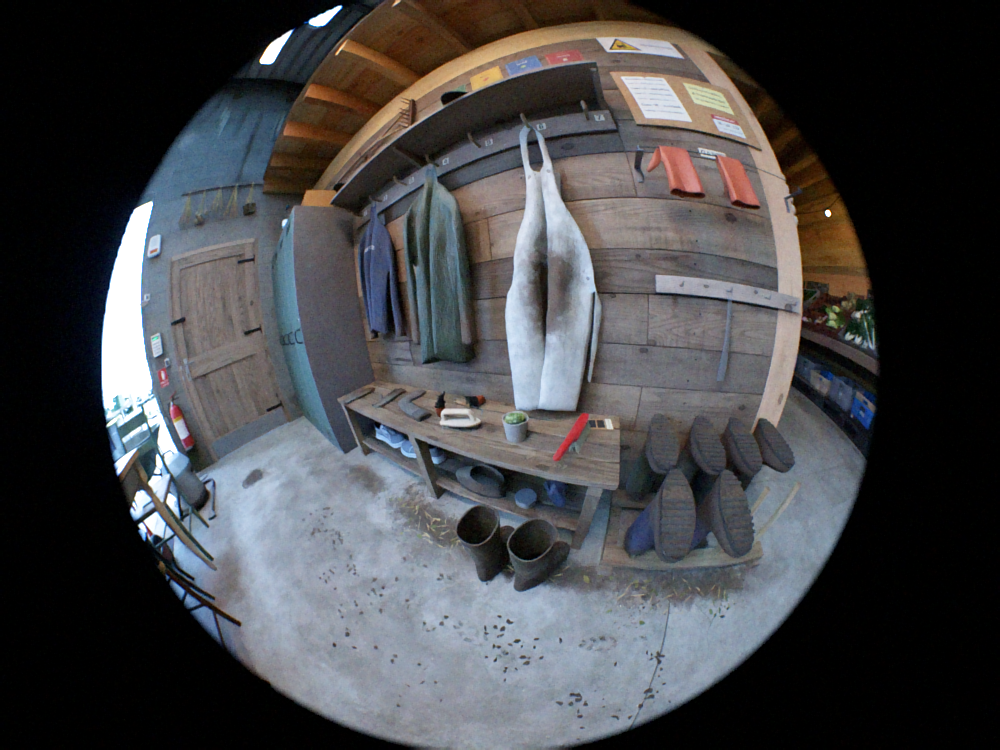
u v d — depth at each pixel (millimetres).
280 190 1137
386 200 973
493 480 923
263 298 1403
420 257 826
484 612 426
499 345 956
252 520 548
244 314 1233
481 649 282
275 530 569
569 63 194
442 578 563
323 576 449
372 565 575
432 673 174
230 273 985
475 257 873
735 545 148
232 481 745
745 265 356
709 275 459
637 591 373
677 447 495
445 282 867
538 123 505
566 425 773
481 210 785
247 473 893
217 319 947
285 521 654
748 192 183
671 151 287
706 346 535
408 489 1041
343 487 1008
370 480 1091
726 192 254
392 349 1344
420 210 780
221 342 1019
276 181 1035
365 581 493
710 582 235
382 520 823
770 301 314
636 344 686
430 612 415
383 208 1001
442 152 748
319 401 1198
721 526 217
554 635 308
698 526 320
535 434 748
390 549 671
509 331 772
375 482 1080
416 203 798
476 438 762
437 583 539
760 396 420
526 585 479
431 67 505
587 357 786
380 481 1091
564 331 693
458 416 933
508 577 562
